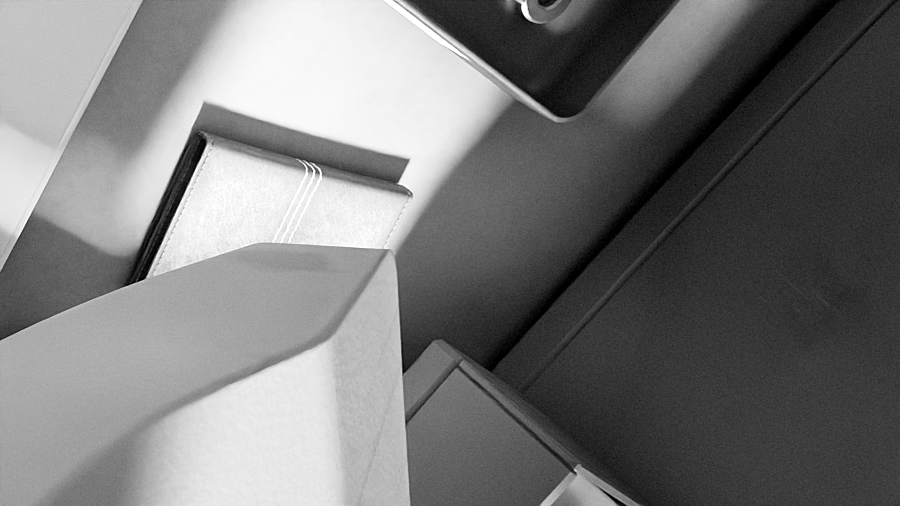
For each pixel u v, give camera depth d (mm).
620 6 550
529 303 628
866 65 569
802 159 568
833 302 533
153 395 82
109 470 76
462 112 561
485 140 572
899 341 510
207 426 83
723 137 598
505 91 551
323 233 547
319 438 93
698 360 559
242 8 499
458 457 534
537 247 613
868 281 528
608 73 540
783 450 520
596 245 626
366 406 104
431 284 600
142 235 531
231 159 513
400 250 584
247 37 506
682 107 604
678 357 565
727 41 594
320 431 93
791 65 592
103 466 76
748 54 602
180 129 514
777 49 607
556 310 616
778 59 610
